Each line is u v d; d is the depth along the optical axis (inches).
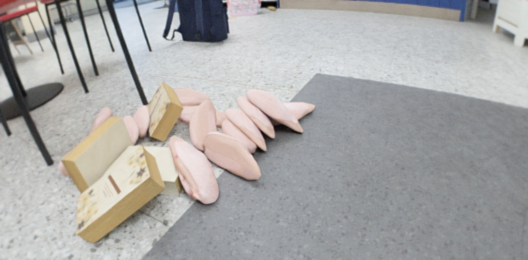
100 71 54.14
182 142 22.44
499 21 65.99
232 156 22.42
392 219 17.55
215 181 20.76
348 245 16.24
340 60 46.76
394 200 18.98
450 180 19.99
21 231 17.84
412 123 27.73
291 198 20.14
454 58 46.53
